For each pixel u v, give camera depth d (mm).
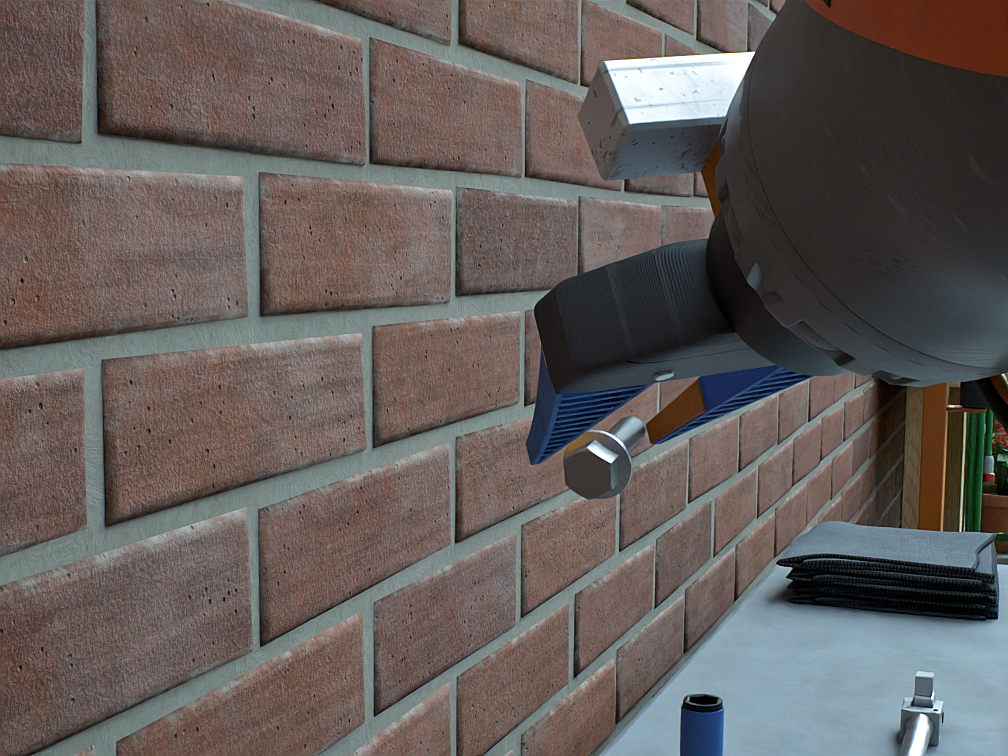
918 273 281
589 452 521
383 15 748
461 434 877
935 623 1315
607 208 1114
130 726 575
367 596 768
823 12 269
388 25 760
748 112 316
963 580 1324
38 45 502
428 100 804
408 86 780
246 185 638
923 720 992
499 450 928
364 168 743
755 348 383
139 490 569
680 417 533
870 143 263
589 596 1116
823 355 372
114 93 542
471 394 880
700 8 1356
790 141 294
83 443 538
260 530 662
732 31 1484
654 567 1303
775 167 304
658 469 1289
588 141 411
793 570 1401
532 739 1010
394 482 787
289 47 661
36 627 514
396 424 784
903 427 3192
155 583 582
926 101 239
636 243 1191
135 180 558
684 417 529
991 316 280
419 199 798
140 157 565
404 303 790
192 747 613
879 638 1266
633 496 1219
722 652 1222
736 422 1584
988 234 244
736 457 1592
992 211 238
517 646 978
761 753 984
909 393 2720
